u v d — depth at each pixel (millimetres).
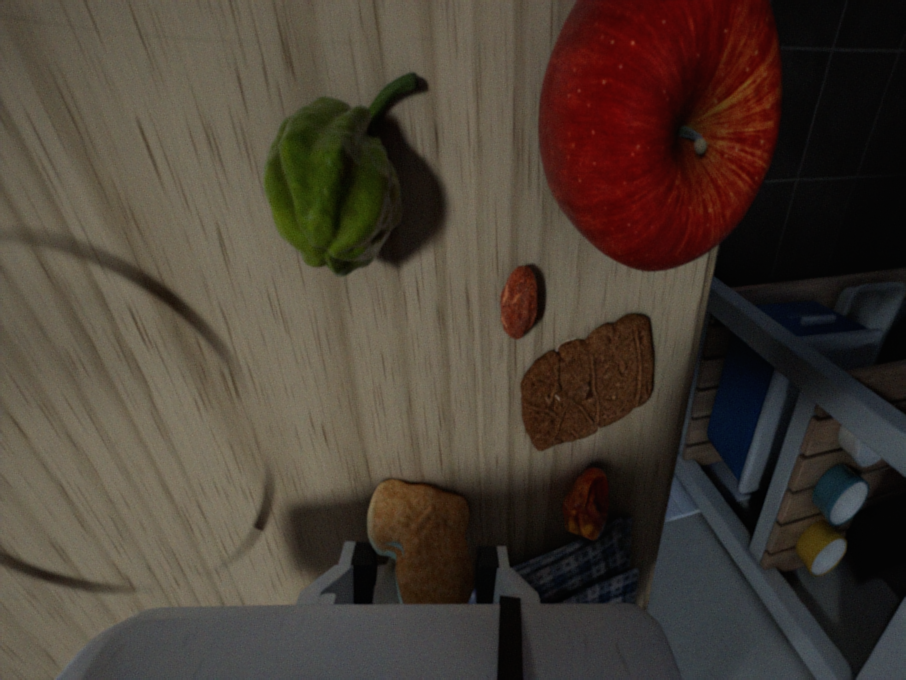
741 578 1031
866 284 1072
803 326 965
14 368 160
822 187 1145
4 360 158
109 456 181
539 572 277
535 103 174
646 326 230
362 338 192
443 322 201
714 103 137
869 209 1228
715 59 126
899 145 1165
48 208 145
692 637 922
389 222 151
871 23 996
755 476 1059
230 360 179
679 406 273
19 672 211
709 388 1131
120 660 138
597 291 219
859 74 1040
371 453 219
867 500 983
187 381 178
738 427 1063
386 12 148
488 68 164
